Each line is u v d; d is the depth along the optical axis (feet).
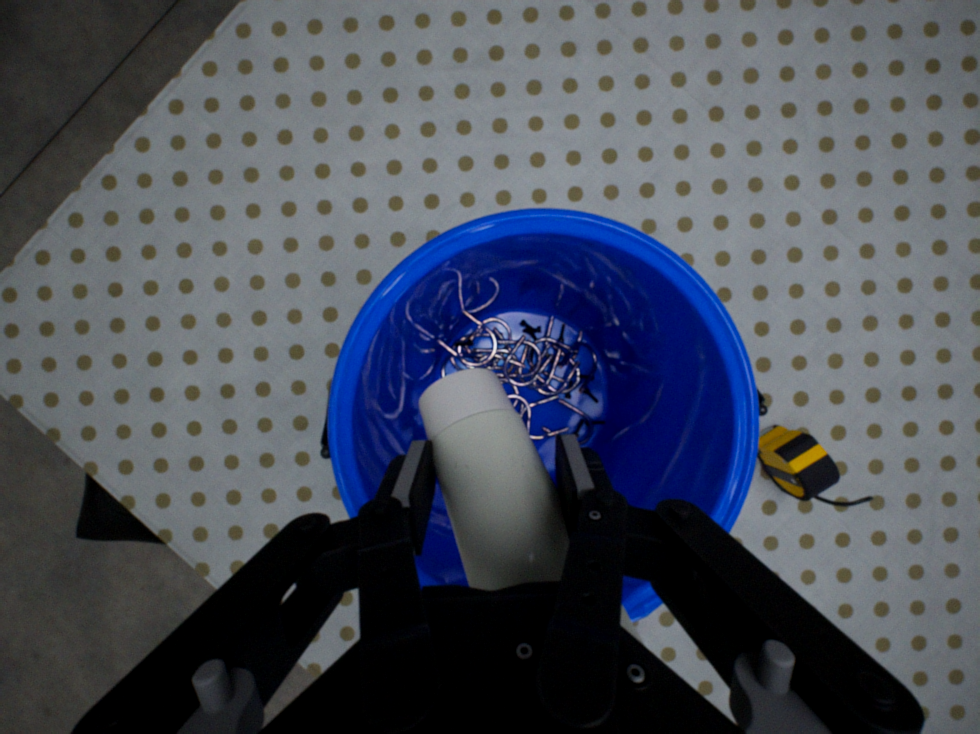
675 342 1.067
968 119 1.739
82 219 1.766
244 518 1.775
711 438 0.979
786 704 0.247
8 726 4.609
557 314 1.724
